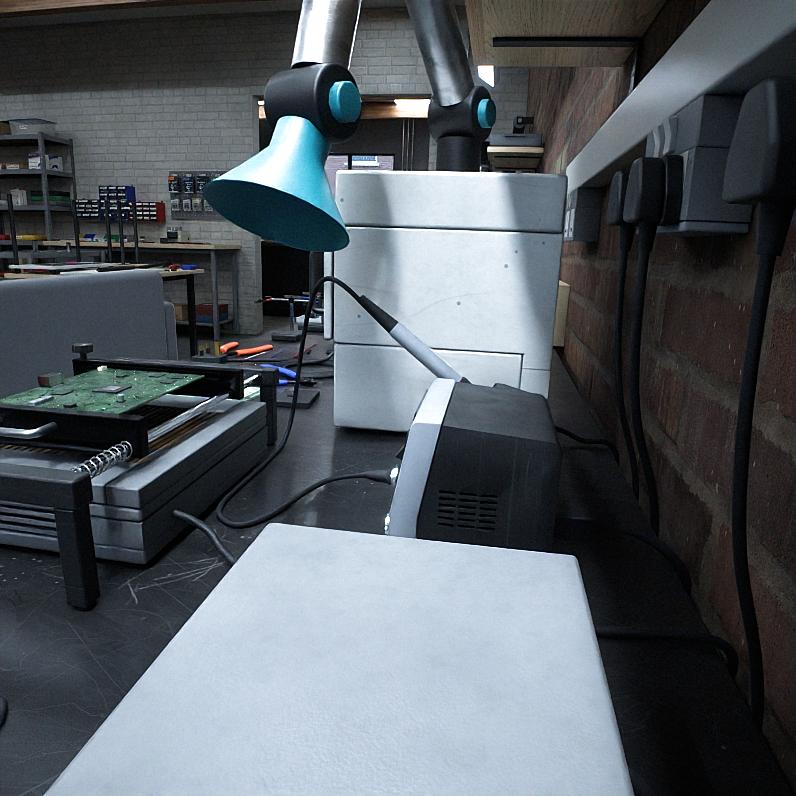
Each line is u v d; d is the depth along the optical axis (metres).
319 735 0.147
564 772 0.138
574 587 0.216
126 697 0.156
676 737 0.265
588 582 0.392
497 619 0.196
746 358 0.239
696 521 0.436
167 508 0.407
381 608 0.200
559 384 0.966
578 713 0.156
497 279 0.610
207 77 5.453
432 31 0.603
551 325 0.613
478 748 0.144
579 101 1.335
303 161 0.454
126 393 0.470
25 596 0.352
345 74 0.473
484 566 0.229
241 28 5.291
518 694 0.163
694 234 0.433
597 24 0.683
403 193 0.604
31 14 4.705
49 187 5.990
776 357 0.332
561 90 1.822
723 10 0.336
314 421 0.723
